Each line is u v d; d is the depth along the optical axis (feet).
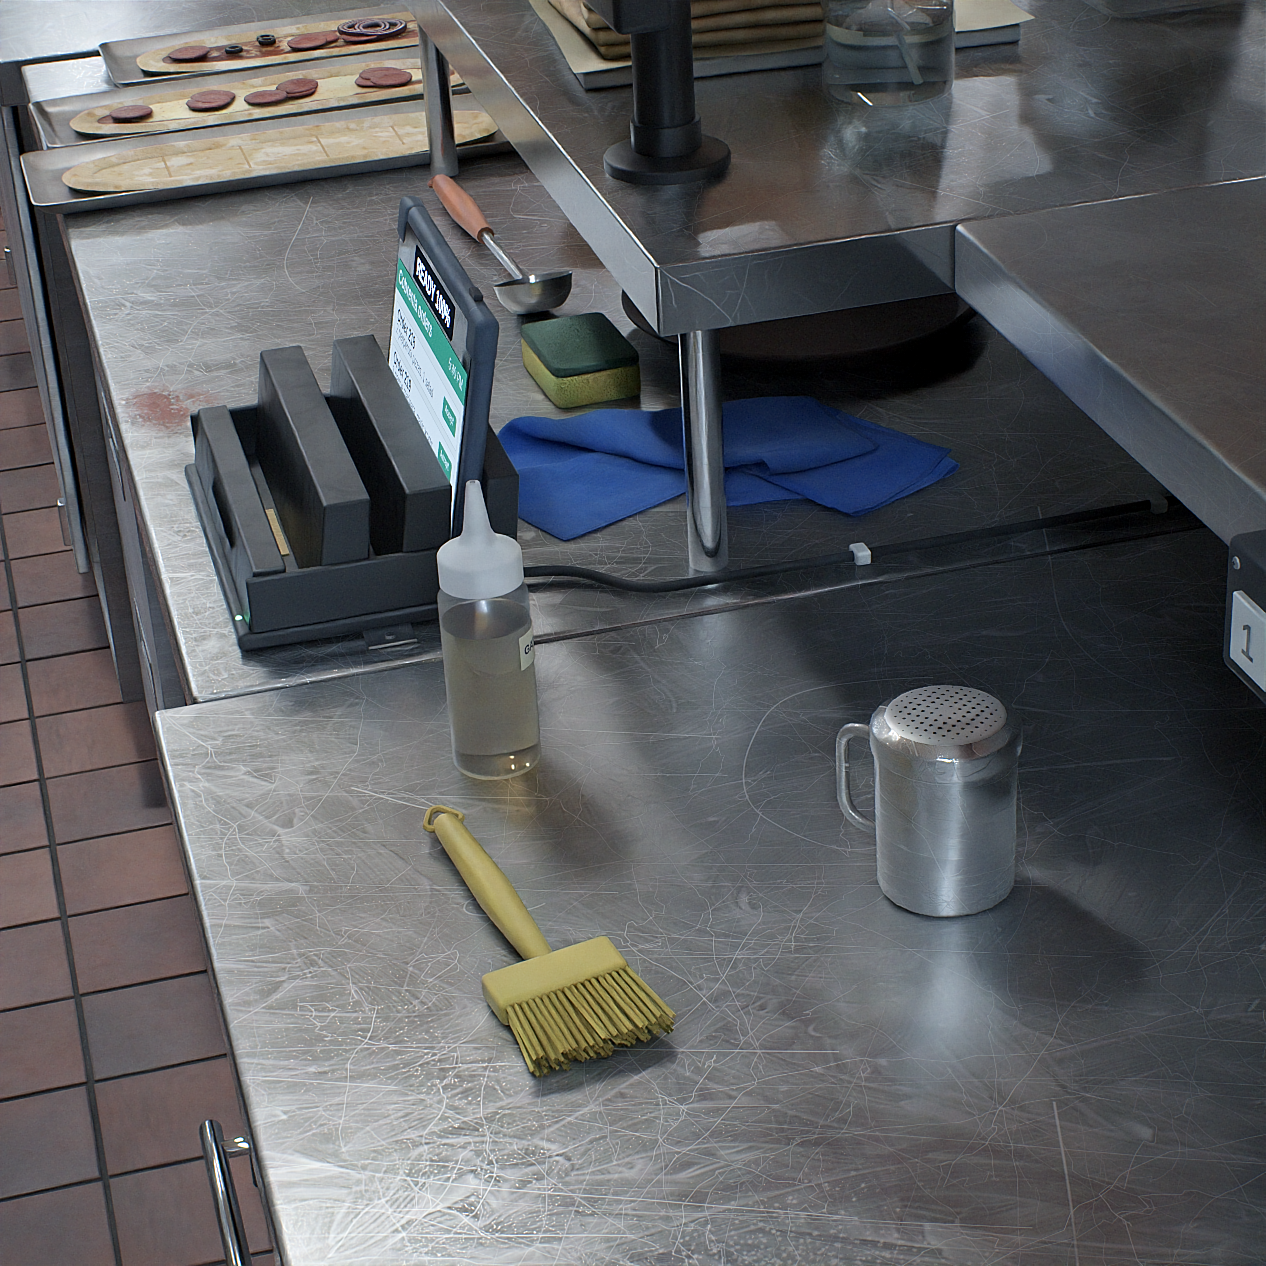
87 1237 8.553
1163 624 5.381
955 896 4.505
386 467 5.614
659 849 4.766
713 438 5.549
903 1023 4.288
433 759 5.078
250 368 6.799
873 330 6.760
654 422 6.248
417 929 4.590
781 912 4.576
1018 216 5.303
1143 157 5.564
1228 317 4.798
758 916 4.569
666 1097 4.157
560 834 4.826
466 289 5.504
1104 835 4.728
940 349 6.664
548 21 6.475
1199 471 4.392
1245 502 4.248
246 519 5.629
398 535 5.512
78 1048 9.421
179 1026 9.503
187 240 7.646
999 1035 4.248
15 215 11.238
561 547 5.826
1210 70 6.045
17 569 12.726
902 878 4.528
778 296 5.274
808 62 6.238
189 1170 8.812
